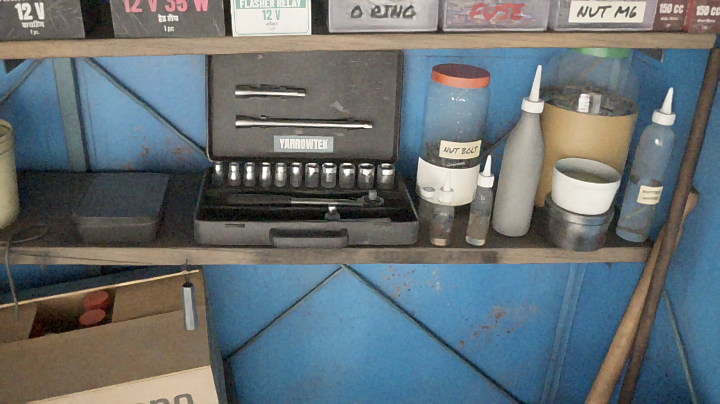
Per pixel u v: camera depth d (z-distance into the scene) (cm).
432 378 157.4
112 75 116.5
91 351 106.0
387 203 116.5
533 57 124.7
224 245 100.9
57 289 116.4
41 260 97.1
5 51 83.3
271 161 119.5
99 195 102.4
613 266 131.9
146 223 97.6
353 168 116.5
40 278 132.7
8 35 83.6
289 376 151.8
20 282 132.6
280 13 85.9
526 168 104.2
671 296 111.9
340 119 121.7
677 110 109.5
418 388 158.3
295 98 119.6
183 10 84.3
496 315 151.3
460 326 151.4
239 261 101.2
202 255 100.0
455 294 147.1
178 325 111.0
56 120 118.8
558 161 109.6
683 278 108.4
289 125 118.8
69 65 112.9
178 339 107.7
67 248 96.9
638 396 122.6
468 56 123.1
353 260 103.6
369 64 120.0
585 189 102.2
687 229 107.2
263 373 150.5
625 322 112.2
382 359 152.9
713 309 100.6
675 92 109.9
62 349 106.8
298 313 144.2
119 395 99.7
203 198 108.7
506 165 105.9
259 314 143.1
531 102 101.3
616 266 130.7
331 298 143.5
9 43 83.0
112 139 121.7
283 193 115.0
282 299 142.1
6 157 97.4
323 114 121.0
